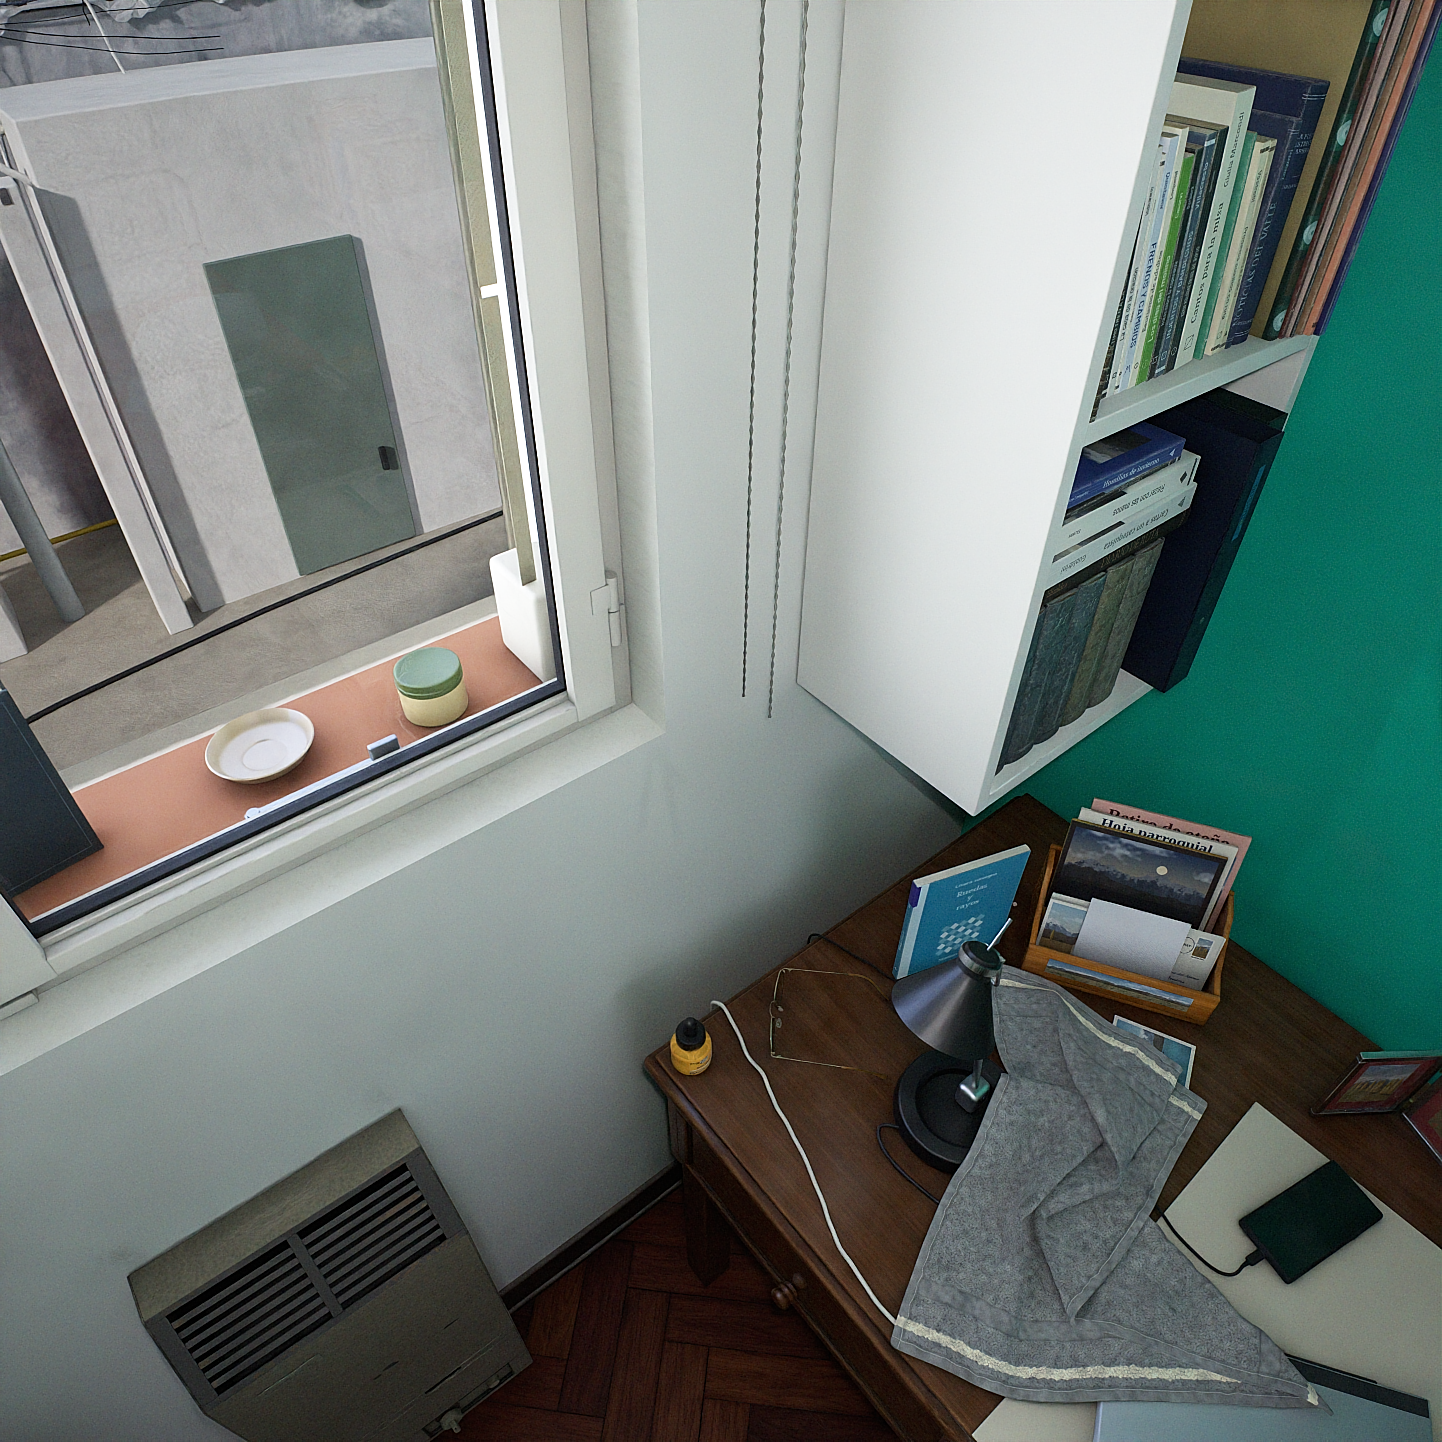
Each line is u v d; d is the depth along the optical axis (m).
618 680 1.040
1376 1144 1.098
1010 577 0.814
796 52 0.701
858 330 0.833
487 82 0.644
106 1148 0.838
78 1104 0.791
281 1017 0.896
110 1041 0.780
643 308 0.748
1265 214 0.768
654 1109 1.550
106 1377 1.010
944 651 0.918
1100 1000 1.250
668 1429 1.471
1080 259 0.643
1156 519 0.915
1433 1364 0.916
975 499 0.809
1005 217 0.674
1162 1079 1.146
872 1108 1.137
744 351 0.828
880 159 0.737
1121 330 0.714
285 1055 0.927
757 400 0.869
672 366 0.788
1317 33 0.728
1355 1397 0.883
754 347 0.802
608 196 0.722
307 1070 0.959
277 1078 0.936
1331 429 0.973
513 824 0.963
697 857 1.220
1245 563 1.113
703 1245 1.501
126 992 0.787
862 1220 1.039
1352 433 0.958
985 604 0.851
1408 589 0.977
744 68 0.682
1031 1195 1.022
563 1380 1.523
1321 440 0.986
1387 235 0.858
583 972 1.193
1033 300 0.685
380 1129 1.068
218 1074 0.881
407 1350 1.146
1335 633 1.060
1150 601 1.073
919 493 0.858
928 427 0.817
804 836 1.375
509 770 0.995
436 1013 1.046
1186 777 1.308
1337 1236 1.006
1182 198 0.673
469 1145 1.240
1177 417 0.956
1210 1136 1.110
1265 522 1.073
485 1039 1.134
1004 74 0.627
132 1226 0.912
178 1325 0.923
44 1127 0.780
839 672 1.068
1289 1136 1.105
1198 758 1.279
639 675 1.035
